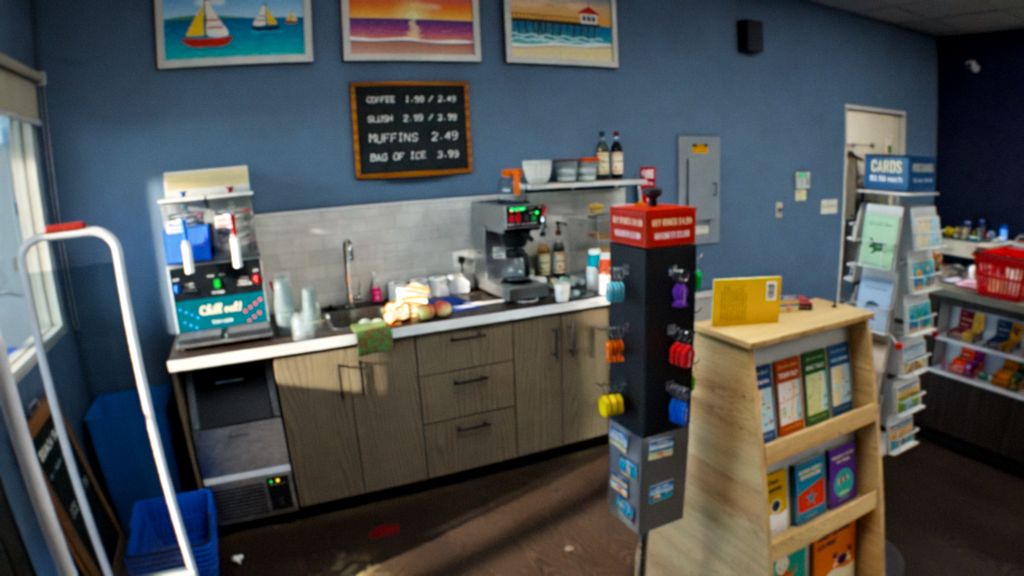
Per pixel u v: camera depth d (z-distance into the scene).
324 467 2.658
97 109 2.447
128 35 2.433
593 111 3.530
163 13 2.462
